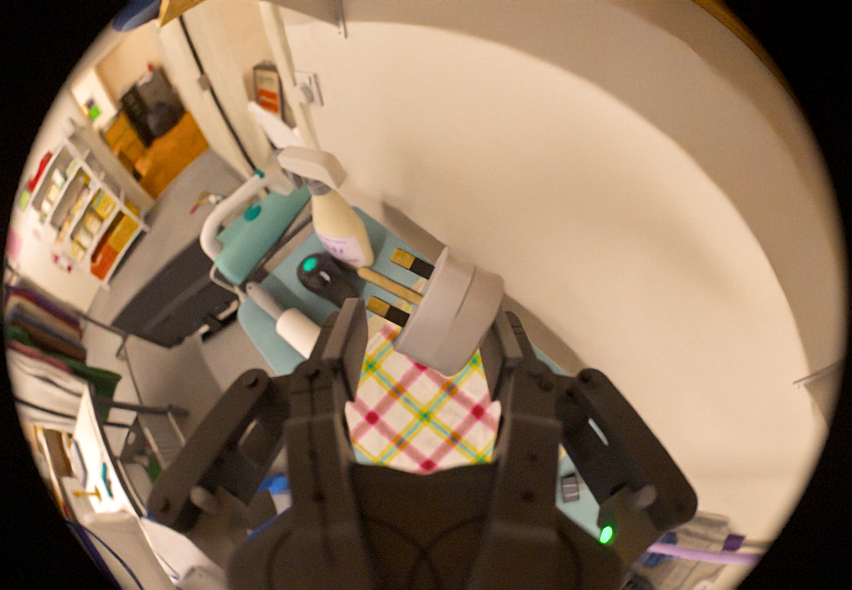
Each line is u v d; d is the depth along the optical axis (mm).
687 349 260
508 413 62
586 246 310
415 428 396
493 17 149
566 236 326
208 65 645
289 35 300
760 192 79
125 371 1188
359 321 103
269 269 1490
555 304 455
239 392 63
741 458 202
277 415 69
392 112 361
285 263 494
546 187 291
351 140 506
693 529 226
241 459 54
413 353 91
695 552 143
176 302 1004
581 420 69
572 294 400
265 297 431
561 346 541
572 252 338
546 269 407
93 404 417
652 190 185
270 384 69
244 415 57
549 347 585
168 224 1668
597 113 173
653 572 547
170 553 206
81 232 874
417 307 95
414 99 312
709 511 379
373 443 386
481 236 471
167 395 1176
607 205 243
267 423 69
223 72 746
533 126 236
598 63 131
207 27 444
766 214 82
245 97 985
